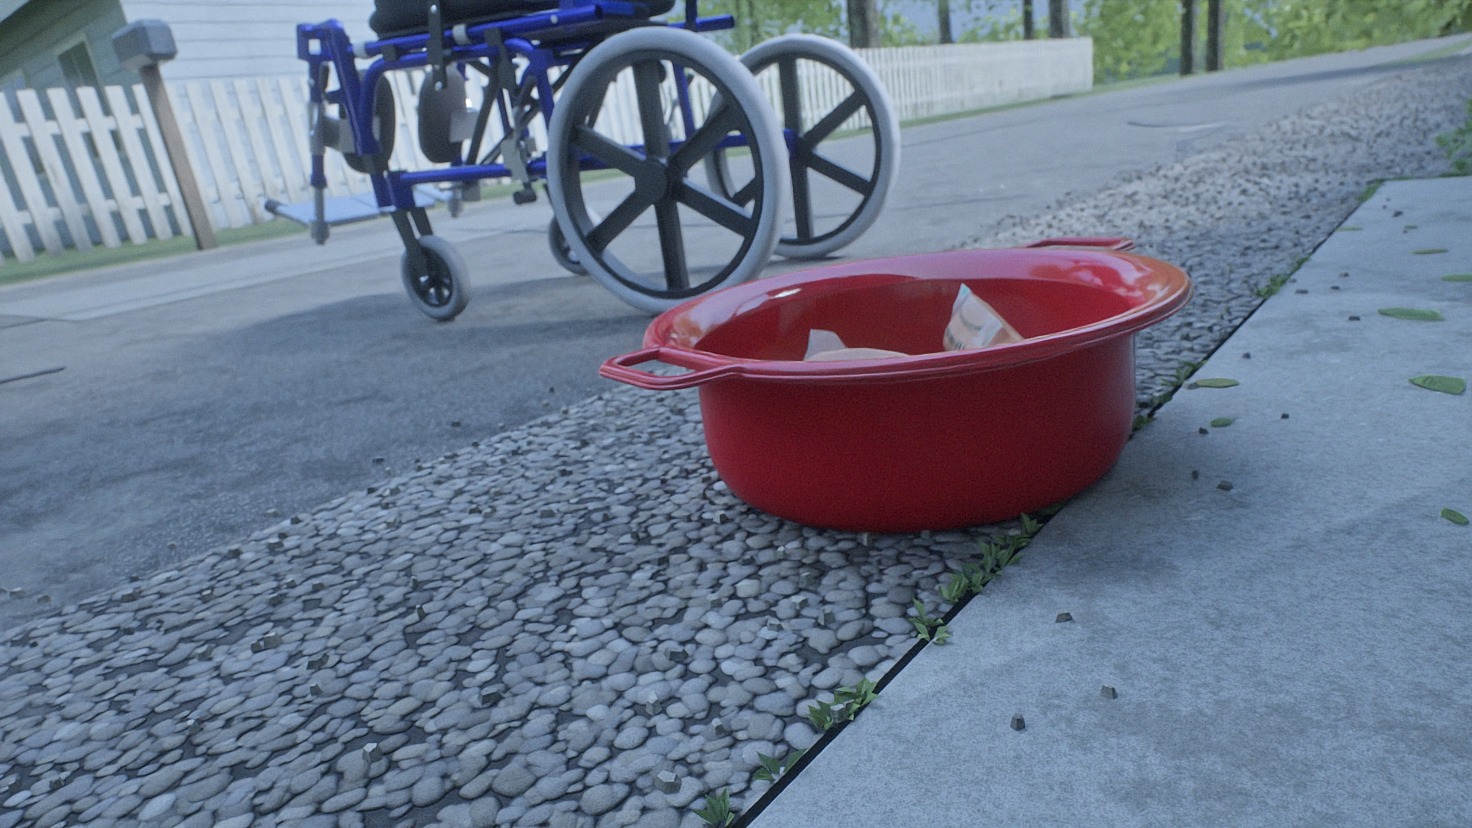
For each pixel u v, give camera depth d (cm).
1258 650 40.7
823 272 80.6
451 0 137.2
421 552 64.3
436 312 163.5
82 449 107.4
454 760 41.1
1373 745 34.3
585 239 138.9
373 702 46.5
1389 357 75.7
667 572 56.1
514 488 74.3
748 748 39.1
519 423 92.6
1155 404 72.8
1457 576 44.1
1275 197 169.1
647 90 126.4
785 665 44.7
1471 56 798.0
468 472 79.8
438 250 157.7
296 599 59.6
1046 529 54.6
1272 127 334.7
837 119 163.0
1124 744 36.1
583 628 50.9
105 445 107.8
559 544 62.4
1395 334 81.4
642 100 127.3
